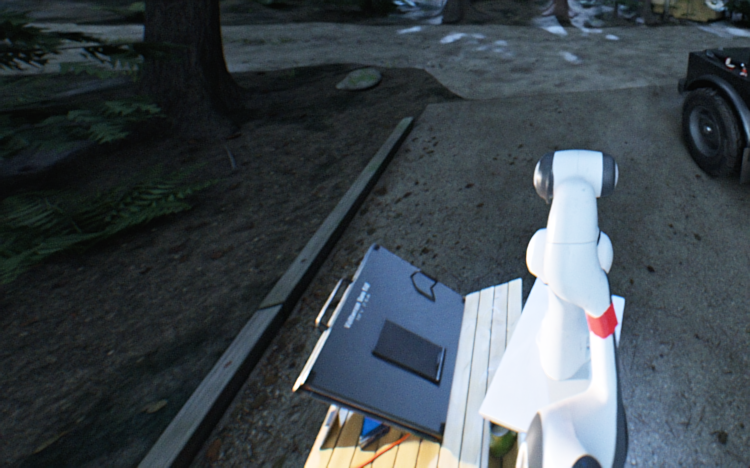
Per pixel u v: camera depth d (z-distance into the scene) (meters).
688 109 2.956
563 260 0.520
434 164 2.489
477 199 2.162
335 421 0.830
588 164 0.691
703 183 2.542
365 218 1.929
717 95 2.629
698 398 1.232
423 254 1.729
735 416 1.190
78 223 1.620
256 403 1.114
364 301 0.862
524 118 3.363
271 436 1.044
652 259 1.820
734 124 2.420
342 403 0.704
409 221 1.935
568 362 0.789
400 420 0.760
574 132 3.164
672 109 3.924
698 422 1.165
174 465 0.931
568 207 0.572
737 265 1.829
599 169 0.689
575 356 0.799
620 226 2.037
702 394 1.245
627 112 3.727
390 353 0.827
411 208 2.036
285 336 1.314
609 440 0.436
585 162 0.694
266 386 1.161
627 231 2.003
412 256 1.712
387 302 0.910
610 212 2.149
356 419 0.837
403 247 1.760
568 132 3.147
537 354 0.826
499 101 3.719
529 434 0.422
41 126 1.661
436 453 0.791
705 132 2.729
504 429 0.840
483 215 2.030
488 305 1.143
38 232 1.505
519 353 0.825
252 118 2.843
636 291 1.628
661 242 1.942
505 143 2.865
